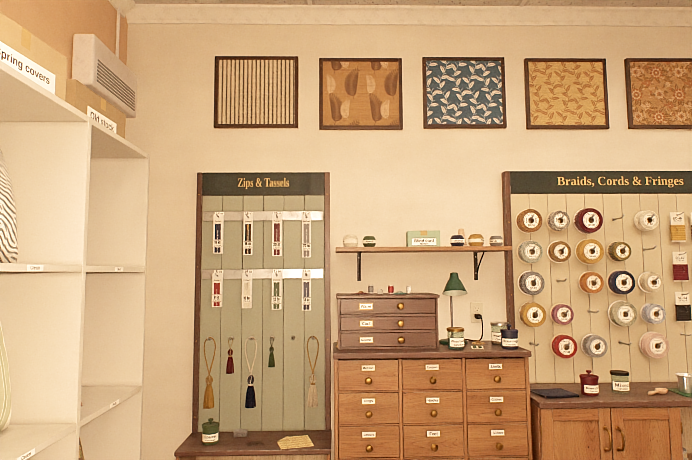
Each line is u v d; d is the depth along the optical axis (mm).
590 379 2401
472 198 2826
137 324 1967
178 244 2763
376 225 2799
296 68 2844
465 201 2824
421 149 2844
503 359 2381
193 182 2796
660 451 2308
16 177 1518
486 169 2843
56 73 1468
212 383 2659
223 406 2649
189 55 2860
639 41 2933
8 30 1276
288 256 2728
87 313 1966
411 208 2813
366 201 2810
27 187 1516
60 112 1446
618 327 2717
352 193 2812
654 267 2752
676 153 2878
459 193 2827
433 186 2827
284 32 2886
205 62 2859
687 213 2783
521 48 2912
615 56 2922
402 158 2837
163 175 2795
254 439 2513
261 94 2830
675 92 2891
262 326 2693
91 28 2439
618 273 2680
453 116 2846
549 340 2702
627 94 2886
